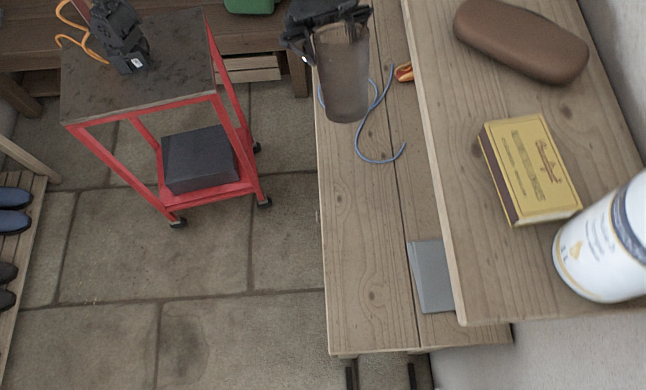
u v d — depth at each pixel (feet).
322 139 3.184
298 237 5.861
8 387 5.259
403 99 3.296
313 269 5.673
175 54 3.721
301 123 6.604
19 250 5.619
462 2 1.586
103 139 6.658
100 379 5.244
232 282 5.659
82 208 6.200
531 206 1.282
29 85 6.733
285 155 6.391
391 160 3.087
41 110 6.896
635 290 1.068
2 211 5.626
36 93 6.662
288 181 6.217
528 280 1.273
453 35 1.663
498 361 2.913
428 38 1.663
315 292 5.559
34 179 6.041
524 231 1.334
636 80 1.435
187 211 6.101
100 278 5.761
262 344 5.321
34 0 5.855
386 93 3.326
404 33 3.562
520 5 1.710
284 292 5.594
